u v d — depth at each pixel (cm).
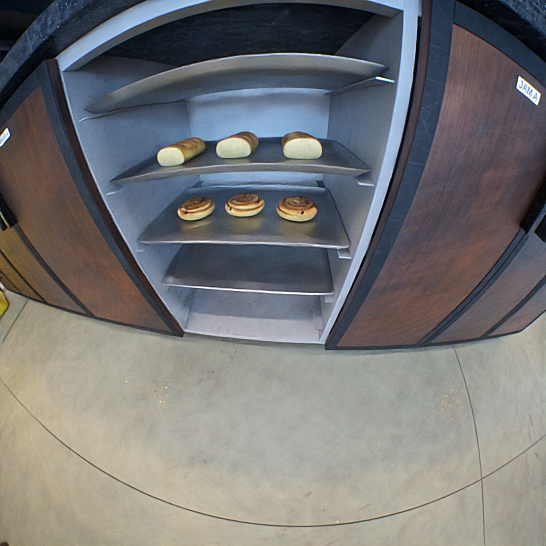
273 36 23.7
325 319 52.4
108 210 29.3
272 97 45.2
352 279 36.7
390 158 19.9
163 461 41.0
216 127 52.8
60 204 25.6
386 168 20.9
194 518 29.1
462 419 40.8
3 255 42.1
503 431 30.1
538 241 18.4
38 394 46.0
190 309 67.0
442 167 17.2
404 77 12.4
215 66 15.6
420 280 31.8
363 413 50.8
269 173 63.7
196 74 16.5
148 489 33.5
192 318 65.0
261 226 41.3
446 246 25.4
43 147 16.9
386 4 6.5
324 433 48.0
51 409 43.6
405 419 46.9
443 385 51.7
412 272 30.6
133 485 33.3
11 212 26.2
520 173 12.8
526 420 27.3
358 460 40.7
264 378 61.6
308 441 46.7
